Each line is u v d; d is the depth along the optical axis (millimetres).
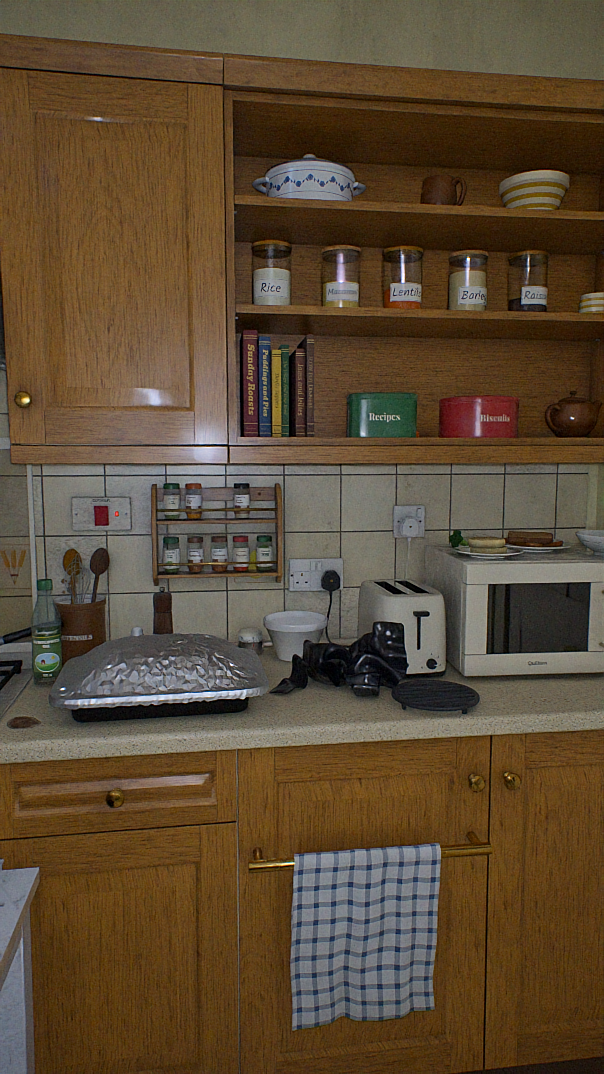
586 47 1896
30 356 1484
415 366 1904
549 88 1553
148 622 1894
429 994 1422
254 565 1915
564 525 2026
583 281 1942
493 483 1984
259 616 1934
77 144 1454
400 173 1843
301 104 1523
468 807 1455
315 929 1369
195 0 1752
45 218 1466
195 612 1908
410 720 1404
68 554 1832
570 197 1911
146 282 1501
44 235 1470
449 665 1764
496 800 1462
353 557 1952
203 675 1406
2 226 1450
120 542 1860
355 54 1817
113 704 1344
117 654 1427
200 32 1762
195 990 1425
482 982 1503
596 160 1819
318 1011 1389
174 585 1892
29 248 1462
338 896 1370
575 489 2019
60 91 1438
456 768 1442
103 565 1838
